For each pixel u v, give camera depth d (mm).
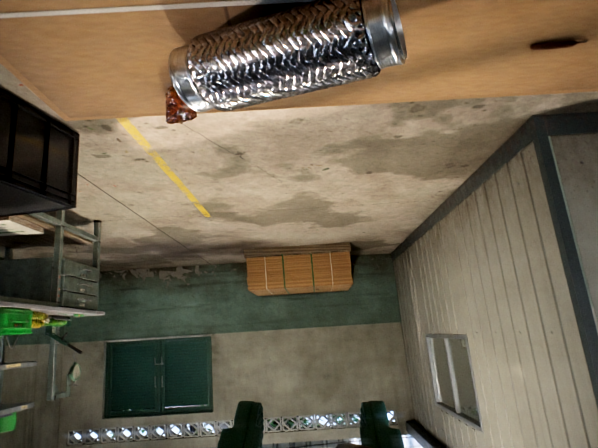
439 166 3135
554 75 585
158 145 2519
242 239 5096
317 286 5606
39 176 2012
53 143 2129
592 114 2430
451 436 4449
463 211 3601
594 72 584
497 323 3116
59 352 6293
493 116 2420
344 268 5598
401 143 2701
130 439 6092
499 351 3142
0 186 1858
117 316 6507
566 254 2229
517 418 2932
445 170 3225
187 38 469
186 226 4356
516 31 491
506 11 458
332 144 2653
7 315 2551
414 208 4216
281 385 6226
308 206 3927
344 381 6228
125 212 3765
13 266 3236
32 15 422
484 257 3262
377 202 3937
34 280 3207
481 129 2574
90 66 505
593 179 2340
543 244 2448
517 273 2777
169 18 438
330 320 6450
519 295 2758
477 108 2318
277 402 6168
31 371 5631
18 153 1914
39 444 5666
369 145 2701
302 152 2743
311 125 2392
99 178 2962
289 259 5646
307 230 4849
